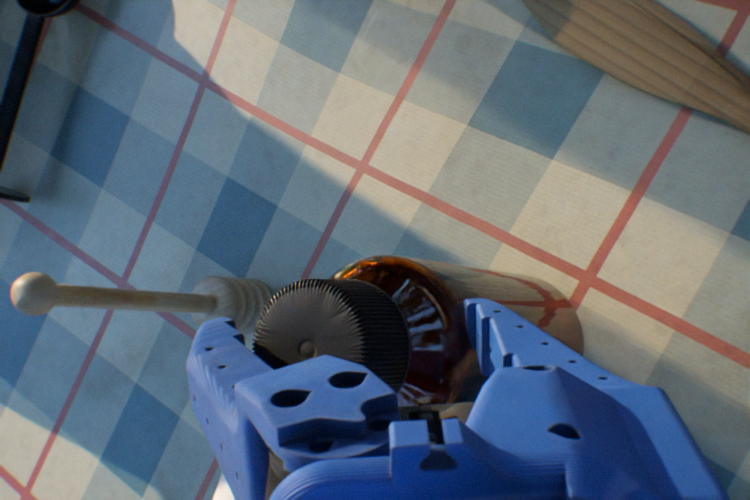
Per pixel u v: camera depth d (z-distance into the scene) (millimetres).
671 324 290
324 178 353
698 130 291
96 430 394
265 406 143
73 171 414
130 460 384
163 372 381
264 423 142
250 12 375
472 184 325
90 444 395
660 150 296
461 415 151
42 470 405
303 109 360
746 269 282
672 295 291
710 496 132
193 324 376
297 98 361
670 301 291
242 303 342
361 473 127
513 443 131
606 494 127
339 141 351
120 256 397
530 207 315
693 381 286
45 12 414
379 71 346
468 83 329
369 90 347
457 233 326
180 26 391
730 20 289
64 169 416
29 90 431
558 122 312
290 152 361
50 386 408
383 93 344
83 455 396
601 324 300
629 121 301
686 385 287
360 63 350
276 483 141
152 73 397
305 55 361
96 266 403
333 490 127
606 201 303
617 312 298
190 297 327
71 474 398
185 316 378
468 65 329
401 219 337
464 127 328
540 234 312
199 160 381
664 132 296
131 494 382
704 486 134
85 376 400
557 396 143
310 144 357
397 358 204
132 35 404
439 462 128
